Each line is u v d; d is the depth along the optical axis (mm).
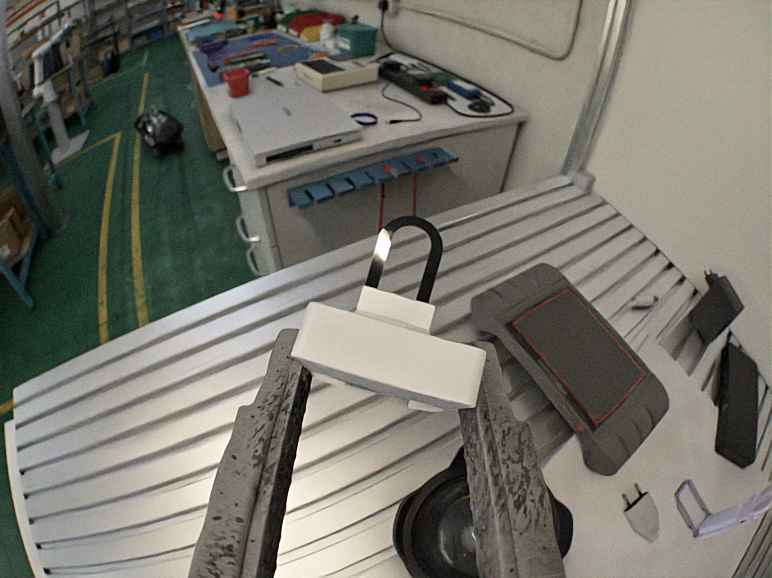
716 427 292
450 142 888
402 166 789
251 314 382
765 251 304
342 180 744
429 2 1042
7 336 1099
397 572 228
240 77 898
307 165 708
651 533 216
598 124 506
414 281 424
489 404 95
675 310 415
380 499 271
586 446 272
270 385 94
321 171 749
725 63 252
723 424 278
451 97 949
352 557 235
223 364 344
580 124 519
